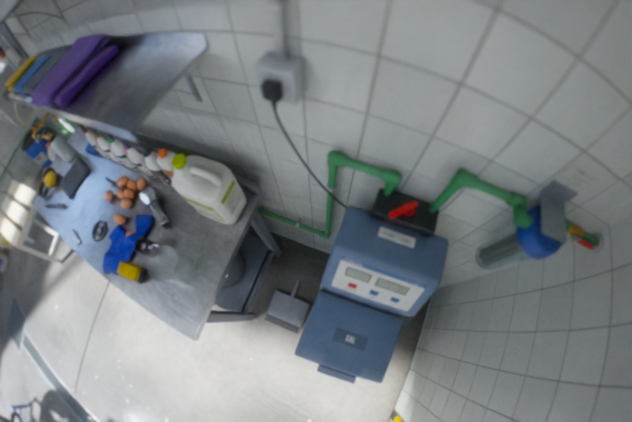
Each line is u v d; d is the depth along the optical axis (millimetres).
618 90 195
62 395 1154
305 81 489
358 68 424
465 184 514
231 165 1031
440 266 674
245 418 1310
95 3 367
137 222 864
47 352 1291
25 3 305
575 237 457
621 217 374
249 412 1329
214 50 482
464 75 349
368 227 719
